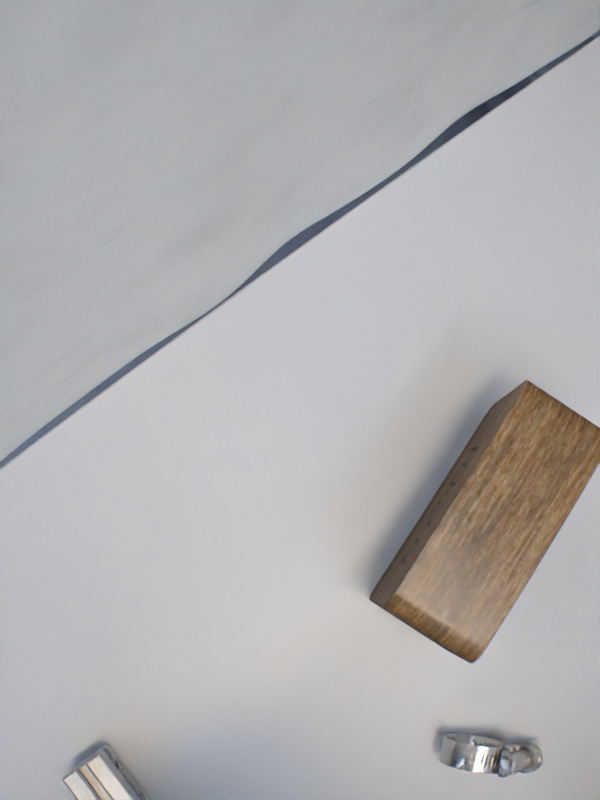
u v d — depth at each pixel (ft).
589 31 2.158
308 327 2.084
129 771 1.931
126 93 1.071
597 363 2.075
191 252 1.688
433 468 2.036
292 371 2.068
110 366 2.003
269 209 1.823
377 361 2.072
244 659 1.970
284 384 2.063
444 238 2.118
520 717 1.952
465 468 1.800
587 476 1.689
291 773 1.932
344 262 2.108
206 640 1.976
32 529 2.010
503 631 1.981
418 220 2.124
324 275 2.103
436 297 2.096
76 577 1.995
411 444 2.044
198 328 2.082
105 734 1.943
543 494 1.683
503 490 1.684
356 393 2.061
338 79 1.486
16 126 0.996
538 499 1.682
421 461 2.038
